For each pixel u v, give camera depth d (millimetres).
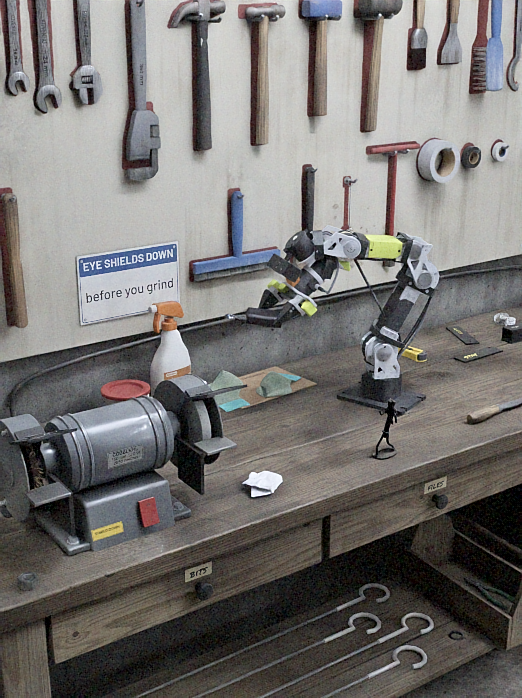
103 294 2271
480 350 2737
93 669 2587
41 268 2170
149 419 1805
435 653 2615
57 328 2232
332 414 2338
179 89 2241
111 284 2275
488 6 2706
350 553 3032
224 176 2374
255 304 2533
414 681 2509
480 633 2696
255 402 2397
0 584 1667
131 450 1776
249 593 2834
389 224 2720
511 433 2239
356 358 2694
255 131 2388
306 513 1934
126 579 1726
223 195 2387
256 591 2847
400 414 2332
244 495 1961
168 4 2169
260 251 2495
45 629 1733
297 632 2701
